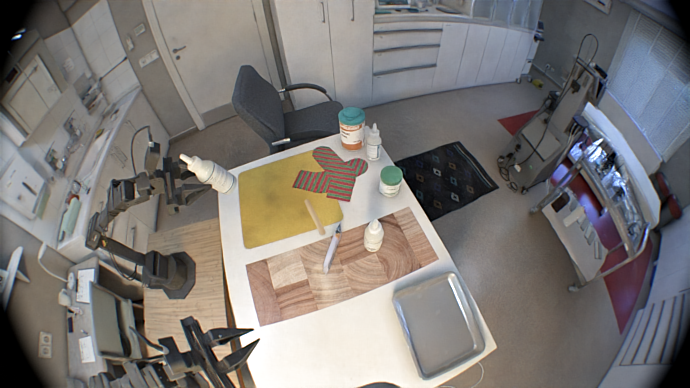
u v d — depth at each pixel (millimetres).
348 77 1946
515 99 2541
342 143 926
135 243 1189
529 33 2040
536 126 1429
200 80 1913
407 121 2231
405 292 601
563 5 1825
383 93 2232
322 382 474
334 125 1465
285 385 463
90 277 606
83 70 866
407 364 495
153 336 555
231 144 2156
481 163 1901
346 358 516
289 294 624
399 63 1997
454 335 529
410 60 2004
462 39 1947
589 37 1695
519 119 2286
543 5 2255
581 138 2143
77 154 922
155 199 1650
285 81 2376
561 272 1250
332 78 1897
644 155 1294
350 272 660
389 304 601
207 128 2351
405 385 458
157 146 346
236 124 2339
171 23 1297
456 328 540
